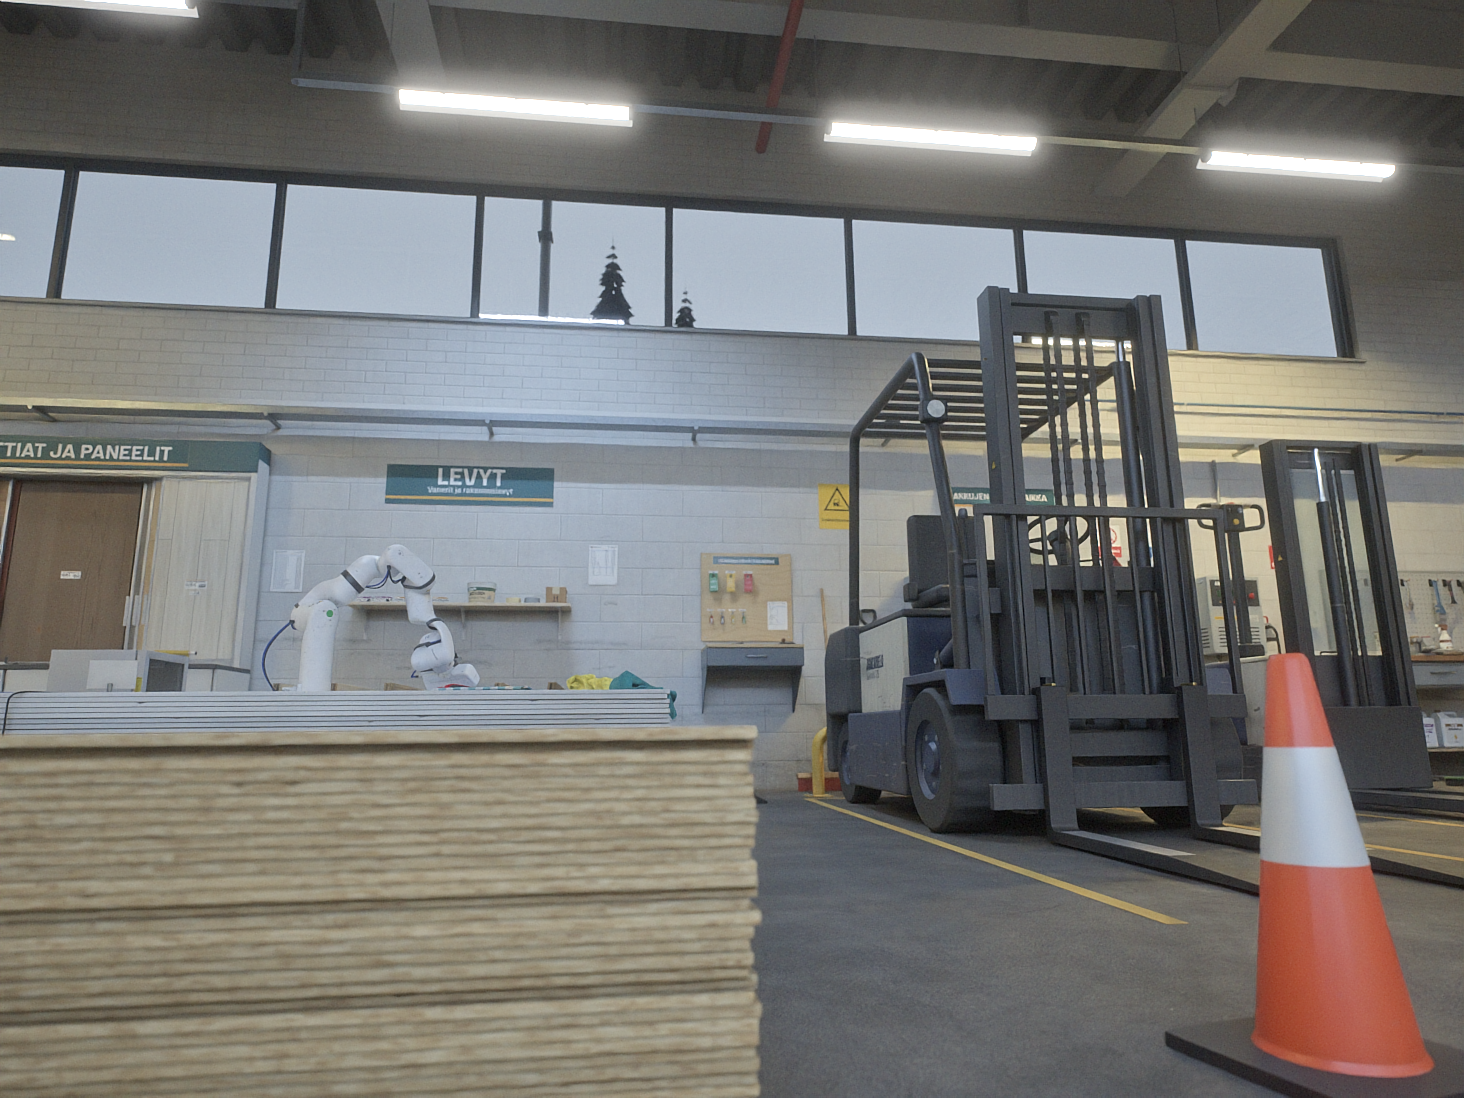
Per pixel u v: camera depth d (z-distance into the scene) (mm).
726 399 7080
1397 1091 983
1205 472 7492
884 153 7705
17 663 5632
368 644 6372
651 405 6991
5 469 6094
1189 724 3395
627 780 857
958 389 4631
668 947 829
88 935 773
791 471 7030
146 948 777
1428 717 7310
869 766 4603
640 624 6645
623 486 6835
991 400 3694
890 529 7040
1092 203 7873
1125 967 1581
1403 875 2510
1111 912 2053
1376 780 4638
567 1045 798
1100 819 4136
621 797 853
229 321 6700
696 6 5937
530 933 818
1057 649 3717
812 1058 1159
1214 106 7897
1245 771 5063
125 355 6554
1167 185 8011
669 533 6808
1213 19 6537
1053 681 3424
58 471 6134
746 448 7021
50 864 781
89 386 6478
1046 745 3309
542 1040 797
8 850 778
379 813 820
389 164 7109
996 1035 1238
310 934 793
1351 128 8230
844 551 6956
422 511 6605
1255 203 8094
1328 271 8218
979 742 3496
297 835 810
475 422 6589
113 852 790
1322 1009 1063
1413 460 7773
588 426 6703
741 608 6751
